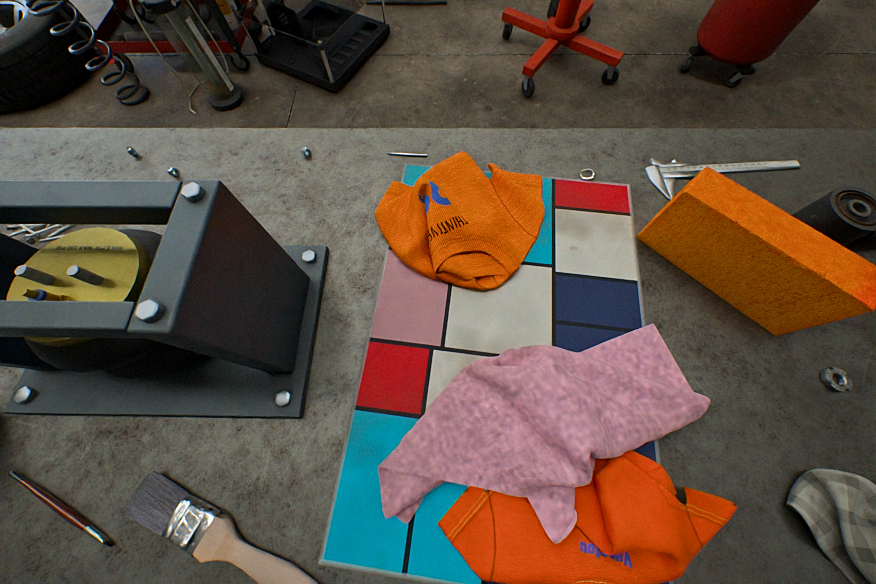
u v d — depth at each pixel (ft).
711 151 1.691
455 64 6.379
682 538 1.006
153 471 1.144
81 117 5.955
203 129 1.791
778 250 1.105
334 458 1.178
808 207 1.430
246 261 0.948
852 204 1.326
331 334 1.350
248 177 1.662
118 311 0.701
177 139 1.765
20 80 5.612
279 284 1.140
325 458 1.178
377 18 6.956
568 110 5.880
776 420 1.208
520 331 1.342
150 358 1.095
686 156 1.681
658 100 5.948
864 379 1.259
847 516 1.005
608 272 1.437
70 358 0.934
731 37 5.406
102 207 0.808
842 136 1.719
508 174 1.628
